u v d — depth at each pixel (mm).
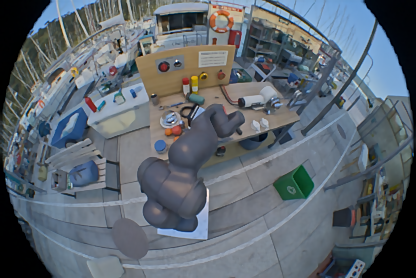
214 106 534
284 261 863
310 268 611
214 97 1205
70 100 2529
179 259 968
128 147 1735
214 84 1280
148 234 1109
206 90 1261
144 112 1642
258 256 986
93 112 1326
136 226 1137
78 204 1044
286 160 1751
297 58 3305
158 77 975
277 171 1651
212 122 561
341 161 1734
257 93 1303
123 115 1503
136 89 1585
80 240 673
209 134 354
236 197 1455
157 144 832
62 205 869
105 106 1404
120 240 962
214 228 1234
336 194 1329
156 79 984
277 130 2054
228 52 964
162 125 979
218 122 548
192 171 285
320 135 2103
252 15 2130
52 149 1413
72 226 750
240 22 2312
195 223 453
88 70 3125
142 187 280
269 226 1222
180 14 3826
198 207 243
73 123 1197
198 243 1117
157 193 252
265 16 2139
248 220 1287
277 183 1424
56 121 1961
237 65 3343
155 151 868
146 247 997
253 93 1295
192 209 235
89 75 3219
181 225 430
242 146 1592
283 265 823
